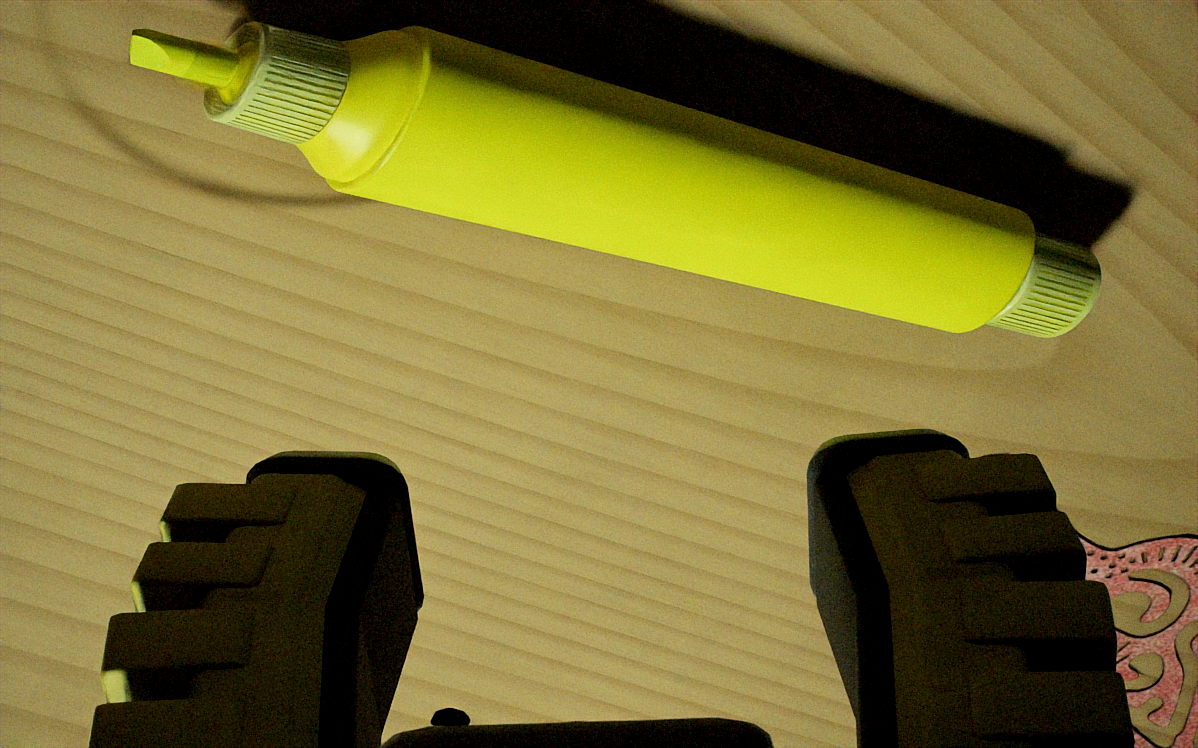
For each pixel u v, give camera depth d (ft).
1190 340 1.282
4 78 1.056
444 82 1.044
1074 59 1.187
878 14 1.149
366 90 1.039
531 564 1.240
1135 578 1.347
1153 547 1.338
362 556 0.827
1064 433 1.289
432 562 1.224
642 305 1.188
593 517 1.237
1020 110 1.192
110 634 0.787
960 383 1.257
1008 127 1.195
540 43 1.112
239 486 0.854
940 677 0.751
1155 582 1.352
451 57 1.050
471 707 1.271
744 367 1.219
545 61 1.117
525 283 1.166
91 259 1.104
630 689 1.292
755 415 1.234
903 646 0.769
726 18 1.130
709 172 1.098
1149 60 1.198
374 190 1.064
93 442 1.146
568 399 1.202
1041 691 0.740
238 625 0.787
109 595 1.186
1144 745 1.404
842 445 0.858
